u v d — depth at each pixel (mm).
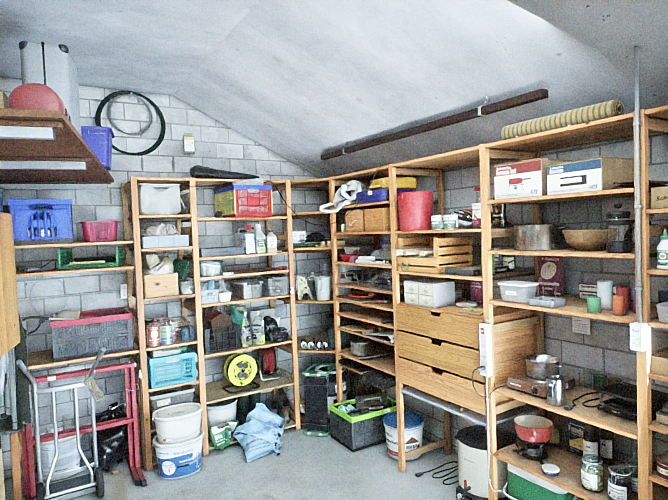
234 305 4636
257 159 4737
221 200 4240
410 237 3602
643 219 2061
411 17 2328
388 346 4414
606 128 2321
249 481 3528
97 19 2751
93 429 3465
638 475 2135
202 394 3952
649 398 2094
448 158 3162
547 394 2542
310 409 4316
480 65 2492
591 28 2026
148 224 4218
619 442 2719
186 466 3627
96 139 3102
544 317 3085
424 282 3335
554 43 2176
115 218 4080
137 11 2672
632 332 2083
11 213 3270
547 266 2909
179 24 2857
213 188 4514
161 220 4276
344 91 3212
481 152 2785
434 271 3189
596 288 2669
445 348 3107
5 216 2970
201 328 3940
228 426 4093
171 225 3931
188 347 4081
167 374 3809
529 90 2551
